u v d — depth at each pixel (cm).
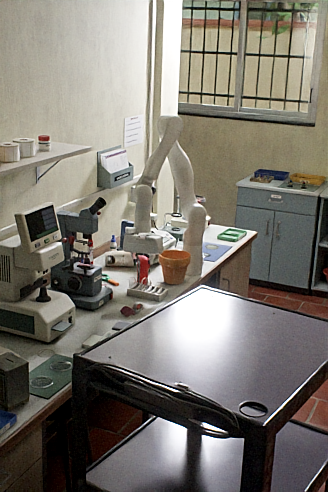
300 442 212.7
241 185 501.6
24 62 258.1
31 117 267.7
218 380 170.4
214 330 198.5
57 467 304.3
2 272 243.6
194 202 309.8
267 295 508.3
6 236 265.6
